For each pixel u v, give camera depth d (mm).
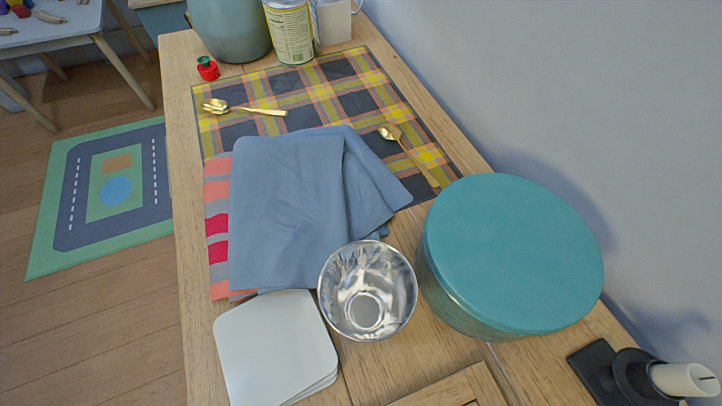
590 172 315
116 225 1259
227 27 498
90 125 1589
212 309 324
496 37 373
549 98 332
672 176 251
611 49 262
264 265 306
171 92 519
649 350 319
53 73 1828
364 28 630
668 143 246
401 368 293
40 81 1786
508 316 237
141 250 1207
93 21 1284
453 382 274
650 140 257
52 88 1752
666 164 252
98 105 1674
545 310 239
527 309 239
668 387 223
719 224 233
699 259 252
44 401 939
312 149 391
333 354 287
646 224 281
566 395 282
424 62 542
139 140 1521
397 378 289
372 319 312
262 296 317
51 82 1782
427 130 467
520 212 288
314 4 535
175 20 1541
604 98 280
